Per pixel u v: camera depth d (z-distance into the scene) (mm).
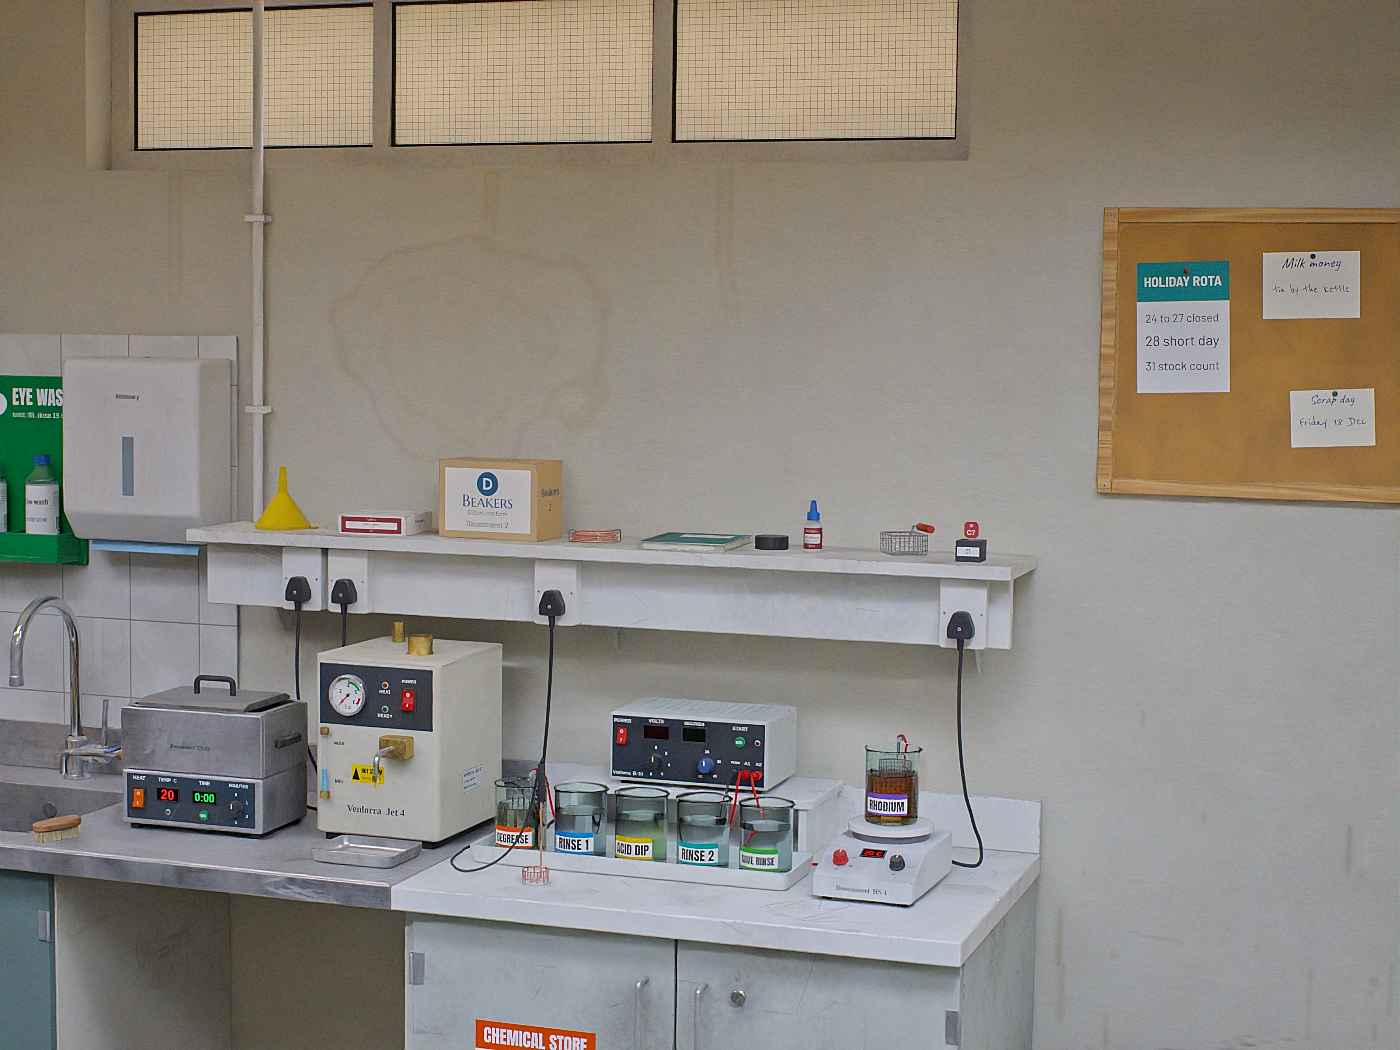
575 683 4176
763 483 4035
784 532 4029
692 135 4141
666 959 3519
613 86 4182
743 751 3867
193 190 4350
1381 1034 3766
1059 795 3909
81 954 3961
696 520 4079
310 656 4343
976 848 3944
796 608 3856
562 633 4176
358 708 3881
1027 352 3871
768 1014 3473
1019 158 3851
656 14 4127
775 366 4012
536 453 4167
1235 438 3760
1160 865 3862
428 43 4291
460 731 3929
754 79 4097
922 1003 3395
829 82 4054
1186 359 3775
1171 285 3774
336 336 4277
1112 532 3847
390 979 4340
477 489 4032
